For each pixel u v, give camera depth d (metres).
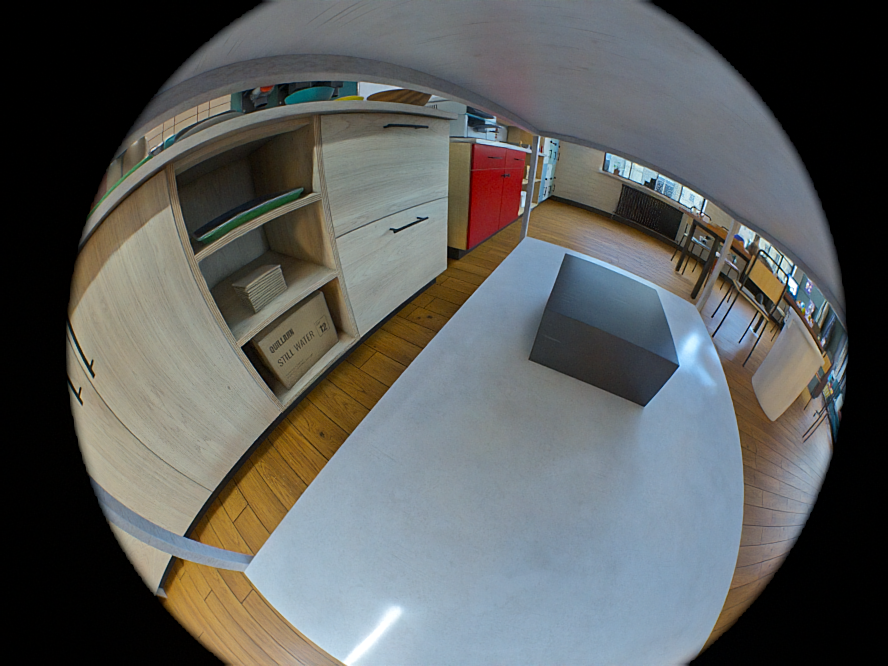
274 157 0.488
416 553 0.331
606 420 0.532
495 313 0.817
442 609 0.251
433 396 0.581
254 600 0.236
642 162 0.747
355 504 0.386
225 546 0.334
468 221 1.382
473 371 0.639
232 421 0.467
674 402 0.556
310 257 0.710
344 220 0.615
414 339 1.047
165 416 0.256
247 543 0.381
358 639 0.176
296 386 0.700
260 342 0.540
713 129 0.095
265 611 0.223
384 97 0.550
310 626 0.169
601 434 0.505
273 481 0.561
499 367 0.651
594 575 0.274
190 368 0.326
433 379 0.617
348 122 0.437
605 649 0.122
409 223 0.877
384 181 0.670
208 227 0.467
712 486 0.335
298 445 0.669
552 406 0.566
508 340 0.727
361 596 0.252
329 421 0.749
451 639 0.201
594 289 0.632
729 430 0.444
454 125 1.059
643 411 0.543
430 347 0.696
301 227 0.636
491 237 1.958
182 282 0.262
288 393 0.678
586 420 0.535
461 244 1.499
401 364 0.946
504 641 0.194
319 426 0.730
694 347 0.745
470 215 1.350
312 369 0.756
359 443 0.482
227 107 0.283
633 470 0.429
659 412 0.536
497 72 0.235
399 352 0.991
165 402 0.257
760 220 0.266
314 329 0.725
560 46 0.105
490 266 1.555
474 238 1.521
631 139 0.456
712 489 0.329
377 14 0.055
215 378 0.400
